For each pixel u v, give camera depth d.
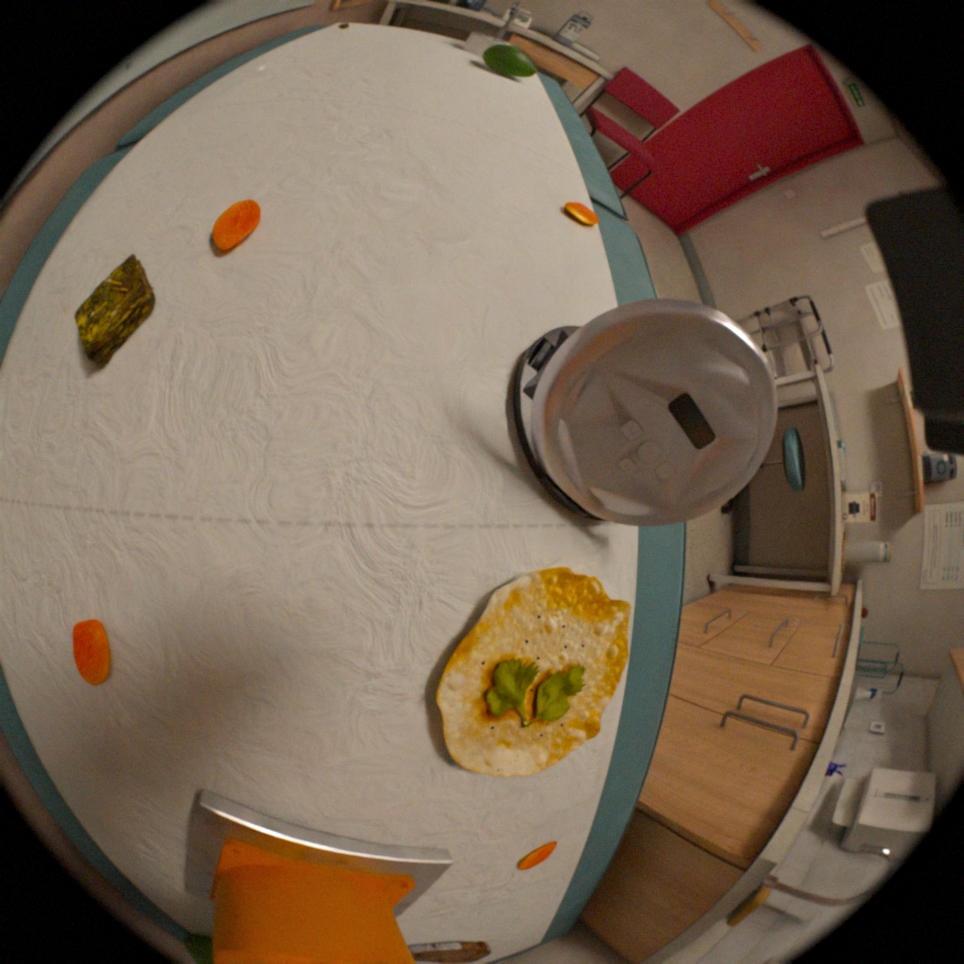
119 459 0.089
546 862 0.173
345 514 0.139
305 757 0.116
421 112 0.166
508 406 0.178
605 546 0.203
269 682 0.116
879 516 0.788
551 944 0.176
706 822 0.194
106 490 0.085
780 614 0.854
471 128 0.188
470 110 0.191
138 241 0.079
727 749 0.322
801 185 0.705
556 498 0.182
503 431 0.175
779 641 0.649
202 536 0.109
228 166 0.100
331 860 0.094
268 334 0.125
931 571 0.420
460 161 0.178
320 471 0.135
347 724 0.129
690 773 0.300
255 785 0.100
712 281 1.688
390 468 0.149
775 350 1.356
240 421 0.119
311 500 0.133
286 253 0.127
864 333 0.751
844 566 0.919
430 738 0.146
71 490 0.072
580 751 0.189
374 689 0.137
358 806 0.122
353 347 0.143
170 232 0.090
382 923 0.062
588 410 0.138
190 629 0.101
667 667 0.235
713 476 0.142
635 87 0.620
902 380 0.524
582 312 0.211
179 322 0.102
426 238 0.162
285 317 0.128
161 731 0.081
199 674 0.100
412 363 0.156
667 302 0.100
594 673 0.190
